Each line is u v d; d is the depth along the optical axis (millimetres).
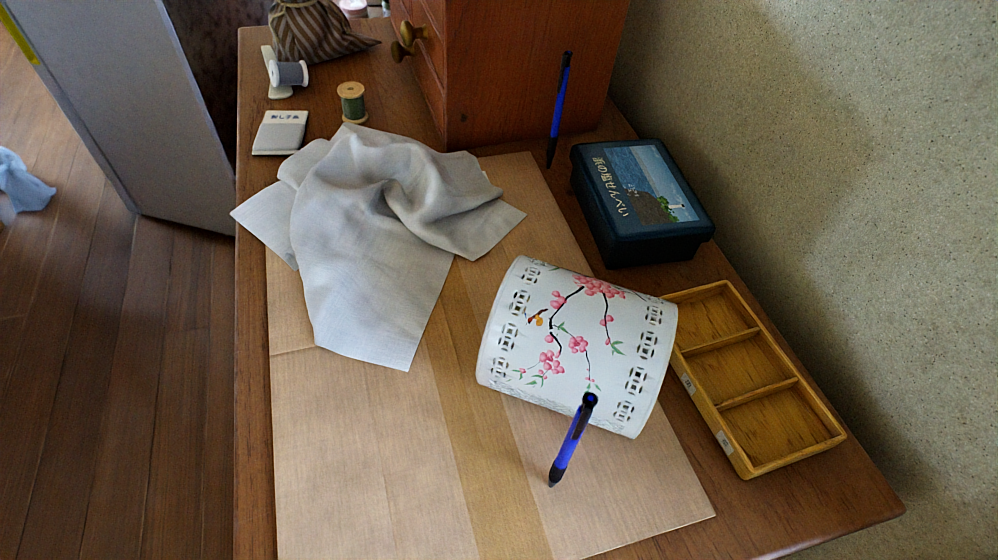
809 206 466
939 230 365
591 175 529
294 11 655
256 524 357
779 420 426
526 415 414
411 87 692
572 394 354
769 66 479
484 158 604
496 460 390
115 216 1680
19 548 1096
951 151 348
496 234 530
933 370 387
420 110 661
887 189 394
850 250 434
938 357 382
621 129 664
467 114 580
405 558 346
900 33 365
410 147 540
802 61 445
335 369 428
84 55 1224
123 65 1218
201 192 1511
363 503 366
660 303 367
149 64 1196
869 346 434
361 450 388
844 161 424
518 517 367
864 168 409
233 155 1423
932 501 407
